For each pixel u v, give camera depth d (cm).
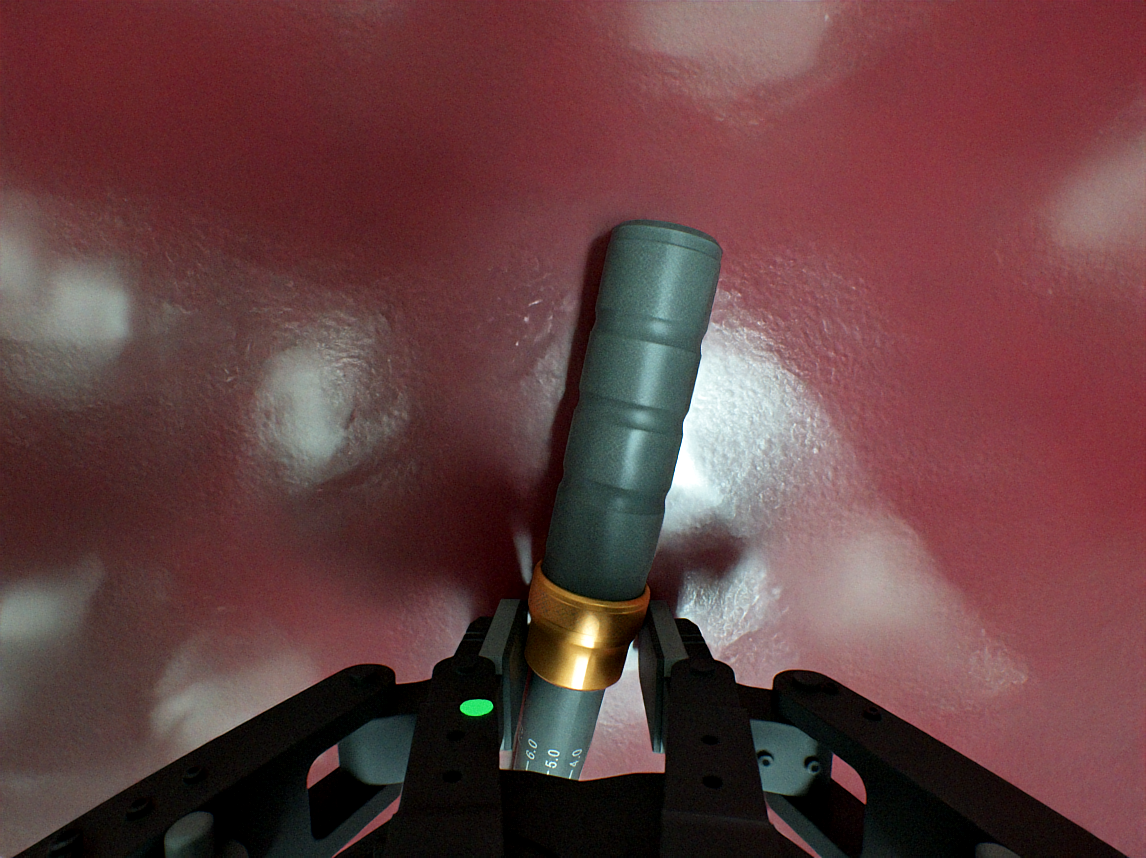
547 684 13.2
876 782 7.5
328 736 8.5
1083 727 15.6
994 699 15.5
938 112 13.7
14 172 14.1
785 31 13.5
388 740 9.6
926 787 6.9
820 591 15.2
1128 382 14.5
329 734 8.5
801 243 14.2
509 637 12.2
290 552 15.2
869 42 13.5
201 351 14.6
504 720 11.4
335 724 8.7
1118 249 14.1
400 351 14.6
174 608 15.4
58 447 14.9
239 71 13.8
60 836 5.9
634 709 15.6
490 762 6.9
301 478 15.0
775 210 14.1
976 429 14.6
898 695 15.5
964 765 7.3
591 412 12.1
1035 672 15.4
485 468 14.9
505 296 14.4
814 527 15.0
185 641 15.6
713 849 5.1
